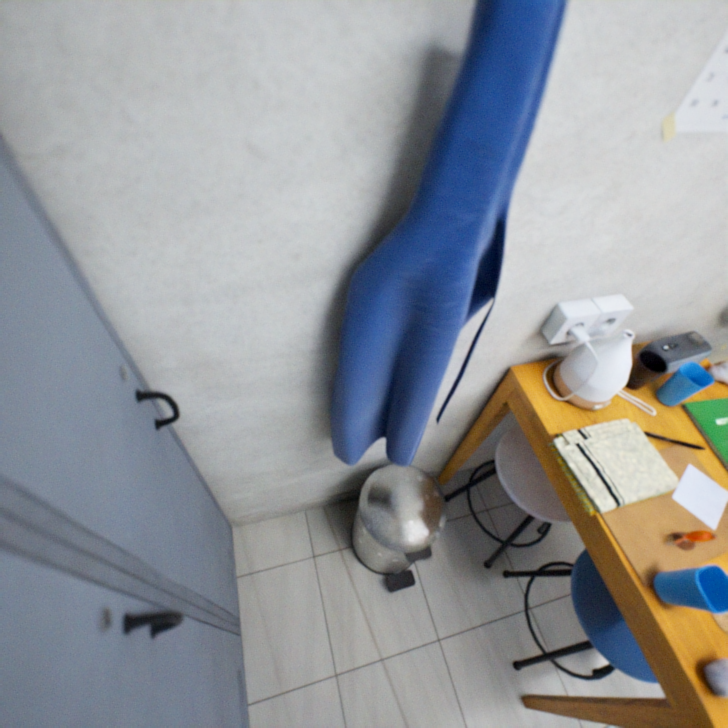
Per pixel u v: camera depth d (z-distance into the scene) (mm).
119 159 406
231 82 379
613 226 686
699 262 850
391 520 1087
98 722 350
